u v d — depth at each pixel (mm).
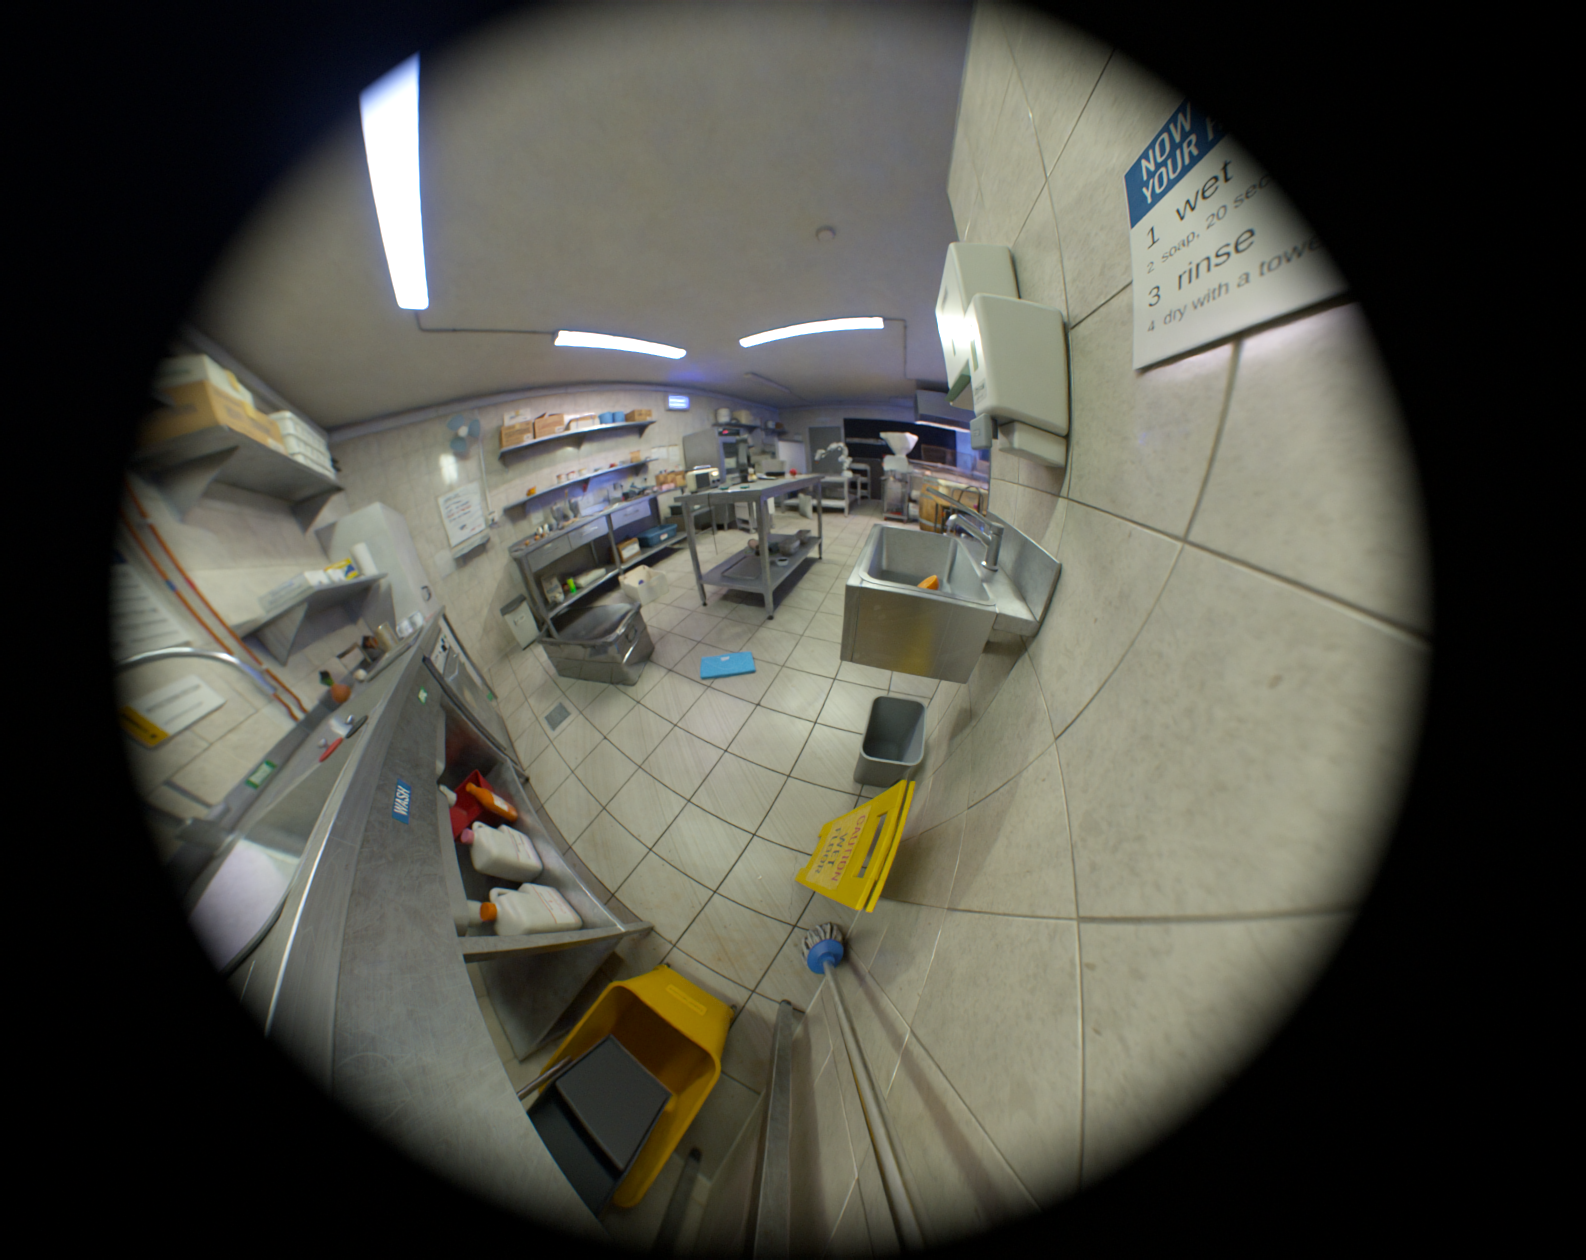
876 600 367
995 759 271
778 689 1343
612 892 384
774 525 3936
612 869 474
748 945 286
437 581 858
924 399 2613
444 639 567
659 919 335
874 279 575
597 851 525
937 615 331
